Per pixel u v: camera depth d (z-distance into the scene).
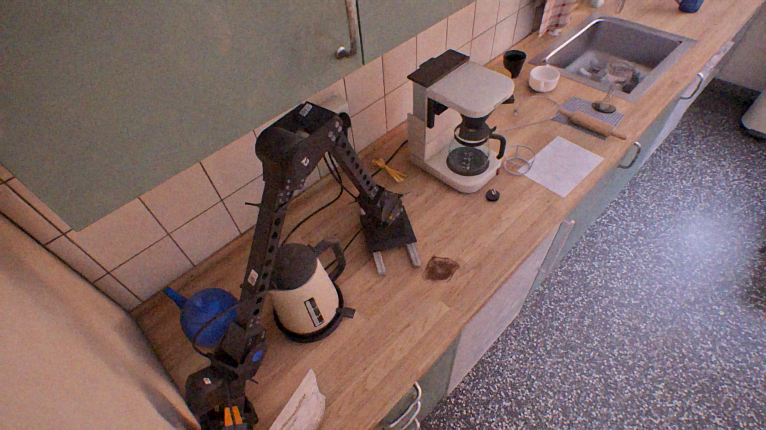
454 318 0.986
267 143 0.626
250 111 0.585
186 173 0.930
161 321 1.039
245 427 0.722
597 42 1.930
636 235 2.168
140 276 0.993
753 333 1.797
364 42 0.670
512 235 1.129
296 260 0.859
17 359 0.431
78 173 0.465
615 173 1.651
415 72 1.104
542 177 1.259
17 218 0.733
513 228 1.144
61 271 0.787
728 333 1.805
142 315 1.054
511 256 1.086
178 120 0.516
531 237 1.120
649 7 1.893
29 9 0.363
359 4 0.621
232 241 1.151
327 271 1.099
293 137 0.623
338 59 0.647
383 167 1.324
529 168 1.268
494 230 1.145
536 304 1.960
